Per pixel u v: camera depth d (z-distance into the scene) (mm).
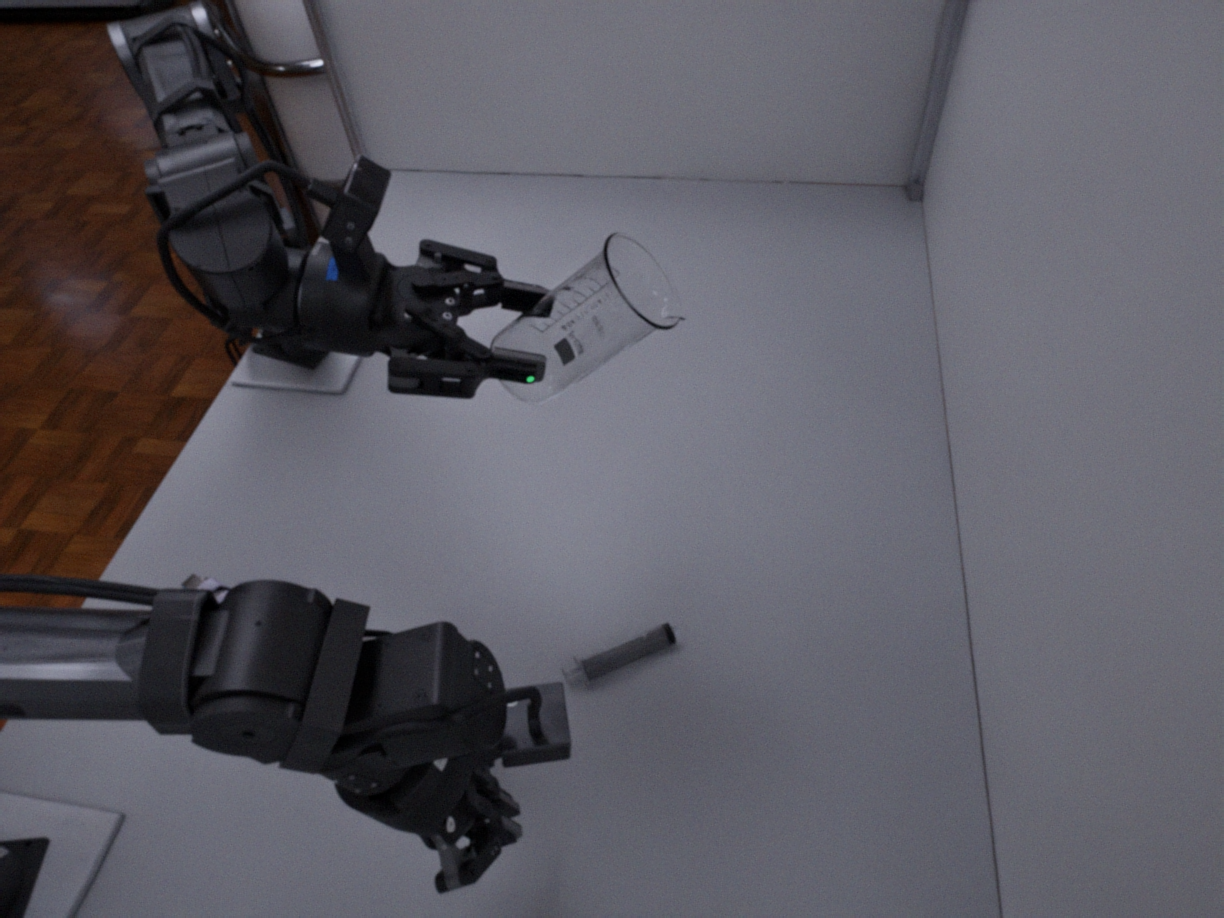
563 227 1245
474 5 1157
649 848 680
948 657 766
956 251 973
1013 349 725
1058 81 670
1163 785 419
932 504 876
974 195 911
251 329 1008
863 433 945
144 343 2414
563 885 667
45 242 2794
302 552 896
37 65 3719
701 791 706
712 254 1176
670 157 1280
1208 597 394
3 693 379
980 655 742
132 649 392
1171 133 471
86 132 3276
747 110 1203
